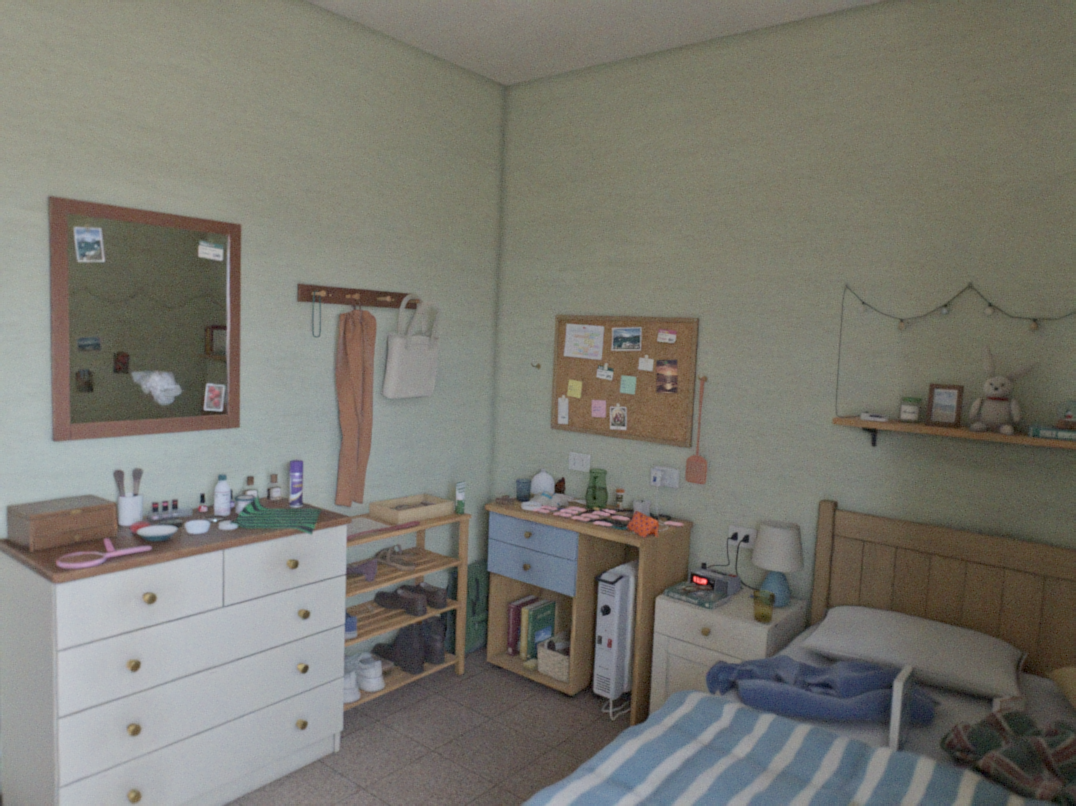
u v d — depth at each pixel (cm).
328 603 260.4
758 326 297.4
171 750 221.3
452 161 349.1
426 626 328.0
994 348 247.9
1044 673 239.6
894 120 263.7
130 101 239.6
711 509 313.4
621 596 299.2
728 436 307.3
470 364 370.2
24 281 221.6
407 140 327.5
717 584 292.4
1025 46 239.1
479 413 378.4
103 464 242.9
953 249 254.1
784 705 201.0
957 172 252.4
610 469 343.7
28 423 225.6
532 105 362.4
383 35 312.9
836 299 278.5
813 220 282.4
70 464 235.4
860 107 270.4
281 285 286.6
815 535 287.1
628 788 158.8
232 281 269.0
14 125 216.3
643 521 293.9
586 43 314.4
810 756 173.5
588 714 306.1
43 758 204.3
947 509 258.7
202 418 264.9
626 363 334.6
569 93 348.7
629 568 315.1
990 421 238.5
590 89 341.4
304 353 297.0
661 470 321.6
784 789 160.5
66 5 223.7
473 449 377.3
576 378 351.9
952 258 254.4
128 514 239.5
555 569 314.9
